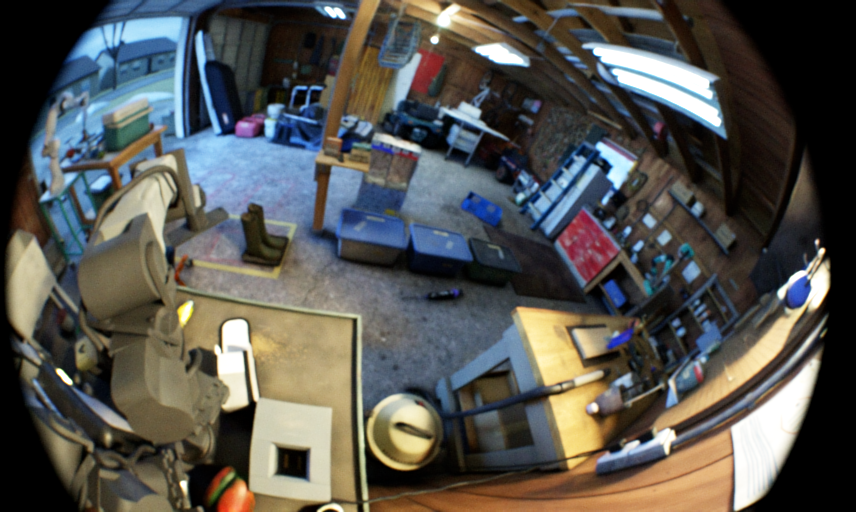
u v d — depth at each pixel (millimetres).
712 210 1483
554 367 720
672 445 208
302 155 2907
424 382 1457
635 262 2501
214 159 2195
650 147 2422
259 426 257
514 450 729
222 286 1323
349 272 1848
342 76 1083
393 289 1897
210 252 1434
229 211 1768
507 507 345
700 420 210
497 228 3391
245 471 234
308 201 2260
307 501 243
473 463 922
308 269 1716
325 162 1320
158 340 100
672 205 2142
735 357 275
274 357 389
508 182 5666
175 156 188
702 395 282
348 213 1905
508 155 5554
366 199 2191
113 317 86
